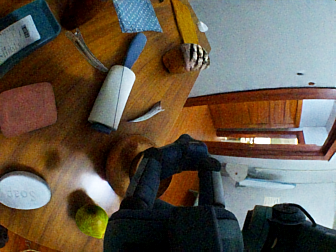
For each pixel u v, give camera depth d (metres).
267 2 0.352
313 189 1.132
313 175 1.090
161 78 0.345
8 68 0.080
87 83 0.196
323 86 0.452
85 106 0.196
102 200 0.212
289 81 0.630
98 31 0.198
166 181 0.223
